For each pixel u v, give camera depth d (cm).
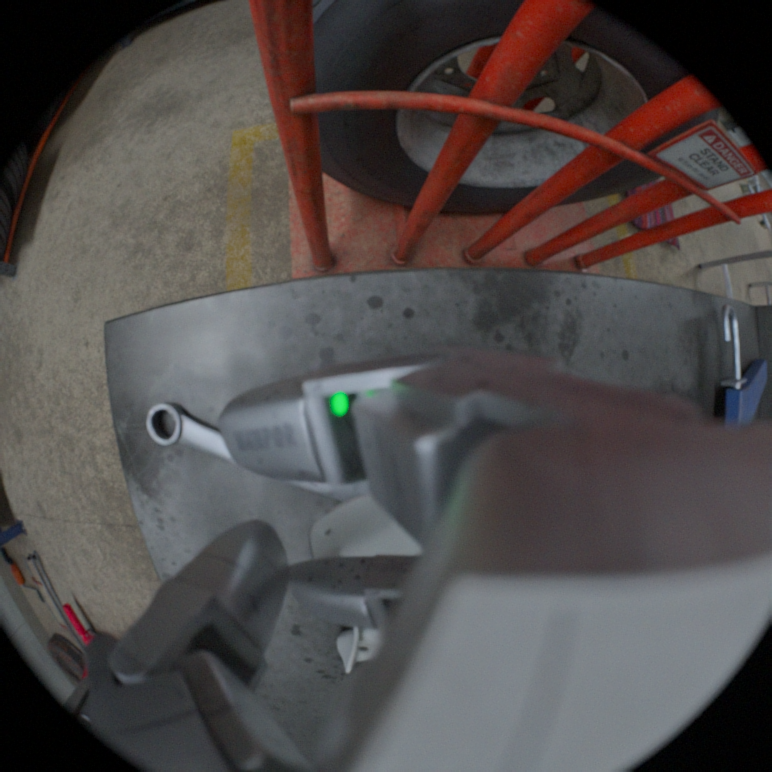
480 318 15.6
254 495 15.0
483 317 15.6
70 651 88.9
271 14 11.8
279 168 94.1
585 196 78.1
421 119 62.5
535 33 14.3
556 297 16.0
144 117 80.6
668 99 16.9
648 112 22.0
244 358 14.4
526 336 16.0
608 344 16.7
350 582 8.4
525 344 16.0
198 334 14.0
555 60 43.6
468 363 5.4
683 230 57.1
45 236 79.5
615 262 113.2
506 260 106.6
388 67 33.9
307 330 14.7
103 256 87.6
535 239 107.2
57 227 80.5
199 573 5.3
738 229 129.8
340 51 29.2
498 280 15.5
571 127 29.1
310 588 8.6
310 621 16.1
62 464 92.0
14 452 86.1
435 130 67.8
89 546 96.4
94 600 98.1
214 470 14.7
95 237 85.8
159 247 91.3
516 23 14.4
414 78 39.1
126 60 66.5
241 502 15.0
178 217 91.1
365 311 14.9
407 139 60.2
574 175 44.6
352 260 100.5
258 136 91.1
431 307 15.2
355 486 6.8
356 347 15.0
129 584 100.3
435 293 15.2
